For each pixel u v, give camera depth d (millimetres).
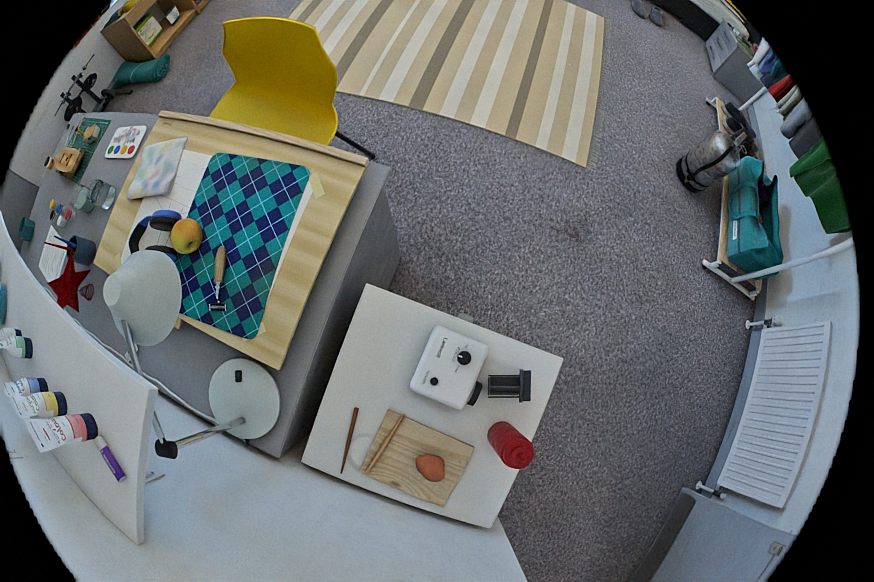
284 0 1667
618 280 1532
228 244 751
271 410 752
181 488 482
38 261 800
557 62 1609
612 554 1437
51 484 230
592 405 1495
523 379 753
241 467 672
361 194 801
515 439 650
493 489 794
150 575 250
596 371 1505
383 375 813
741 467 1158
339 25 1631
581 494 1465
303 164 766
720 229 1443
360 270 936
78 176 816
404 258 1540
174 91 1622
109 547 237
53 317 304
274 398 755
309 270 749
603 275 1534
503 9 1640
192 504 458
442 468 764
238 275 746
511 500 1467
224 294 743
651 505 1454
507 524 1459
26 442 234
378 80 1597
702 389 1494
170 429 656
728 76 1497
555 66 1607
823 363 754
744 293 1494
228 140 773
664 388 1497
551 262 1538
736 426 1397
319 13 1642
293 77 1034
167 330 444
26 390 237
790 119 680
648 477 1466
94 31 853
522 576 609
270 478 687
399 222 1551
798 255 1154
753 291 1447
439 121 1585
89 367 299
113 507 287
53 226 808
